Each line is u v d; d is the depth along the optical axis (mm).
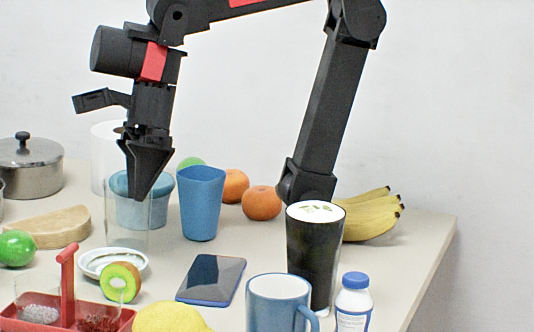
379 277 1907
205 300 1795
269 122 2218
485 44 2069
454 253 2189
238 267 1899
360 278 1646
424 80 2116
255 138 2234
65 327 1708
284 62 2178
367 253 1985
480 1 2051
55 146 2178
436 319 2235
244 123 2232
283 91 2194
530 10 2032
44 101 2335
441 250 2019
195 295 1808
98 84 2293
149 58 1763
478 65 2082
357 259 1963
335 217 1731
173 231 2036
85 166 2288
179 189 1983
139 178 1755
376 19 1807
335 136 1867
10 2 2296
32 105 2345
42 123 2350
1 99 2360
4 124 2374
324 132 1862
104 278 1795
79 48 2283
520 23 2042
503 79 2077
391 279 1902
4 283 1842
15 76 2337
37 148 2155
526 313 2183
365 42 1853
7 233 1875
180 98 2254
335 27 1824
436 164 2152
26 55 2318
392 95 2139
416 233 2064
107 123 2195
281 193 1915
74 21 2270
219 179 1974
